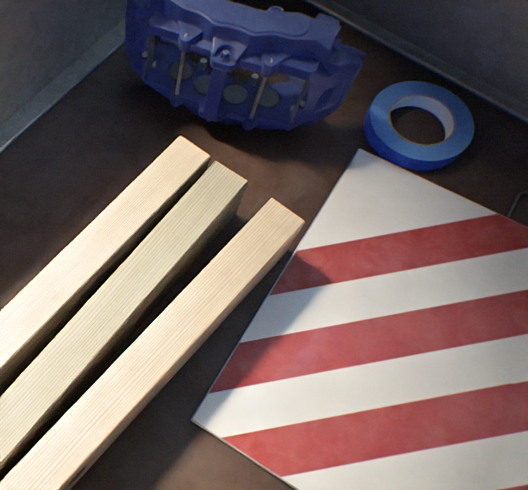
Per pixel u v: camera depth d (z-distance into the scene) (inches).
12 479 19.73
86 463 20.51
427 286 24.58
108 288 22.31
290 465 22.03
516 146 27.21
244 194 26.87
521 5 24.69
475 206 25.94
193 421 22.86
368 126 27.51
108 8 29.64
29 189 27.50
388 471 21.80
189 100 27.40
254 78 27.01
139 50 26.67
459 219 25.73
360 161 27.12
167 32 24.93
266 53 23.87
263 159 27.57
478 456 21.88
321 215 26.12
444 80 28.87
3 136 28.56
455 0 26.31
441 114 27.76
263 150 27.76
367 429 22.42
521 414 22.40
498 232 25.40
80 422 20.37
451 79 28.76
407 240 25.45
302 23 23.38
